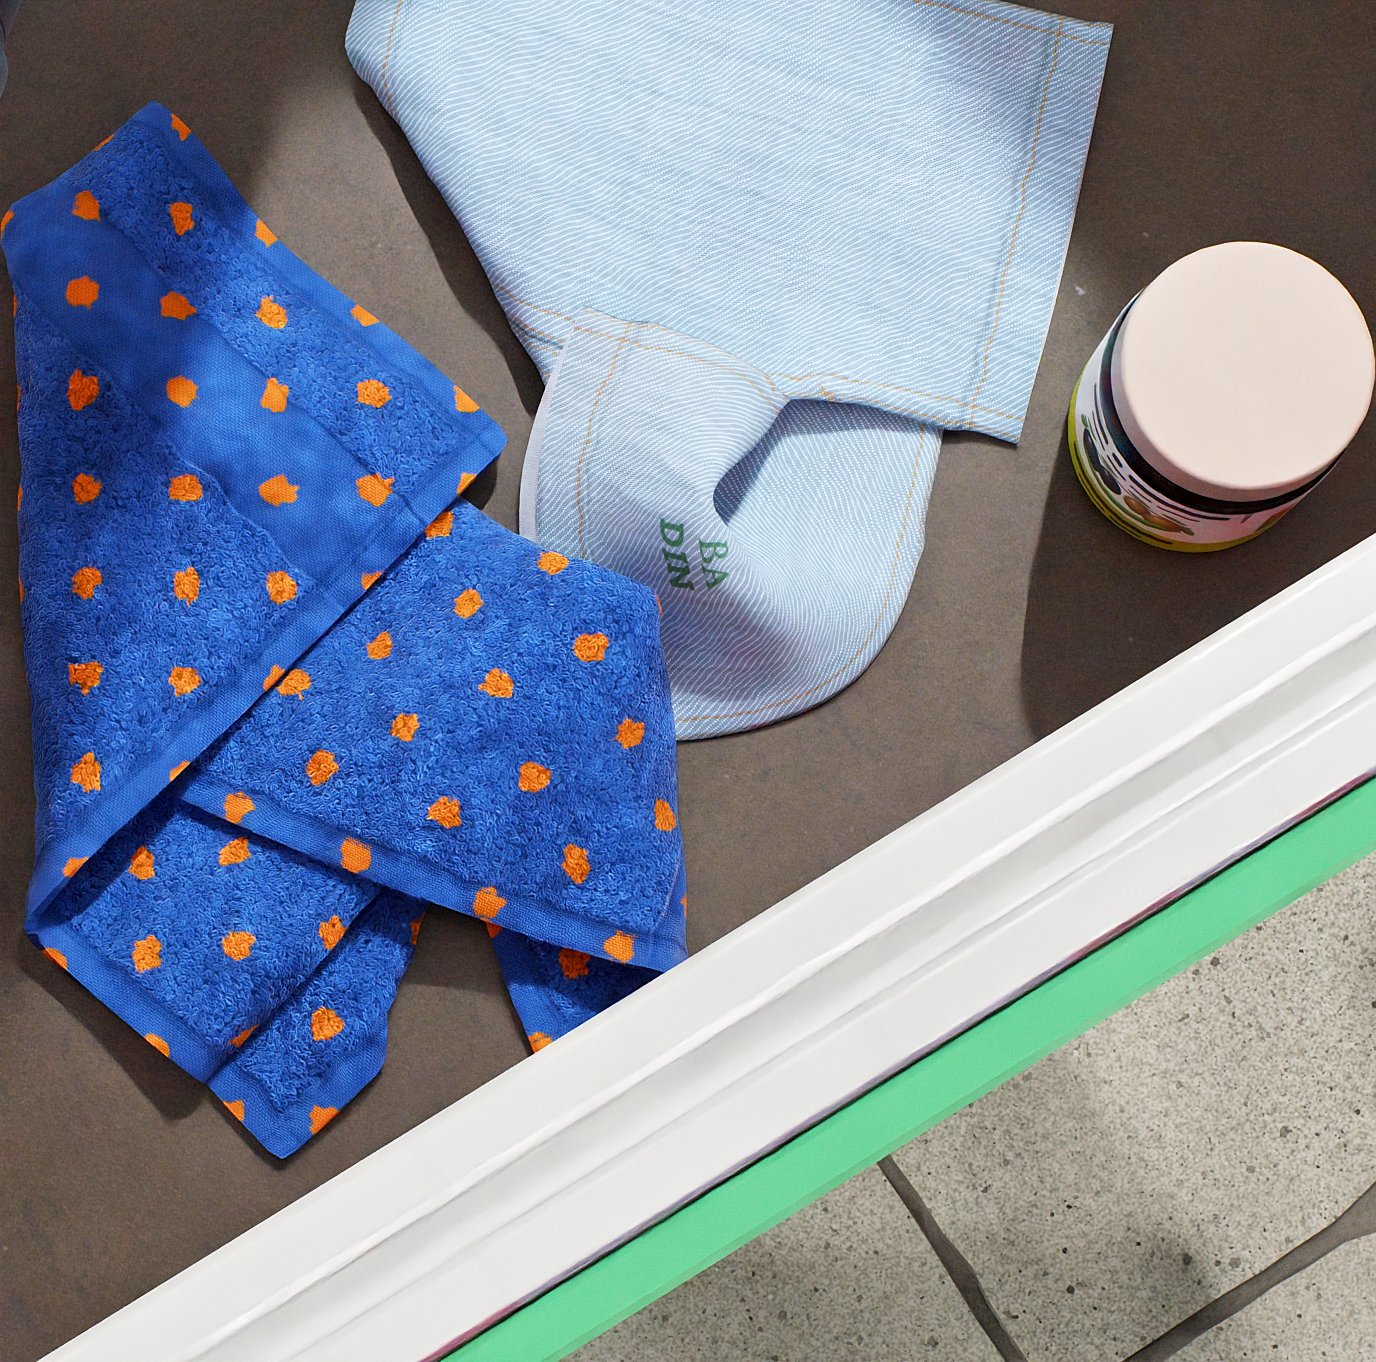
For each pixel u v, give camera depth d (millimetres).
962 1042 351
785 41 1033
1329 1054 1918
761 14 1034
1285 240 1031
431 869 986
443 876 986
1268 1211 1910
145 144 1013
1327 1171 1912
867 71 1032
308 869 995
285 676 1006
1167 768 358
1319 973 1923
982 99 1031
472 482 1022
